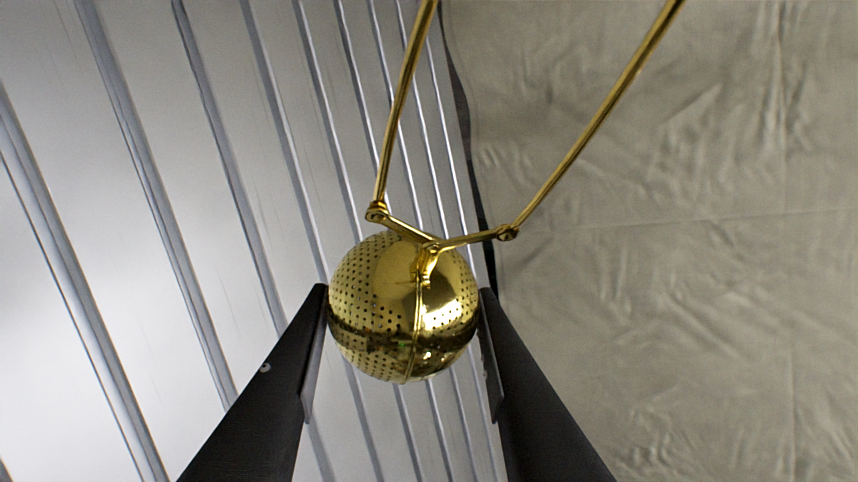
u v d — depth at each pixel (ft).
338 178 1.200
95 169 0.687
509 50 1.687
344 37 1.241
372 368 0.370
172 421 0.761
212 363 0.870
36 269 0.618
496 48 1.699
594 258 1.807
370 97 1.305
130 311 0.716
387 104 1.378
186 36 0.857
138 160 0.778
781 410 1.585
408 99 1.486
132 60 0.744
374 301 0.350
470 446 1.714
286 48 1.037
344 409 1.124
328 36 1.165
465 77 1.829
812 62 1.311
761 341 1.557
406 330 0.348
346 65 1.220
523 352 0.374
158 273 0.756
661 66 1.520
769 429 1.623
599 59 1.601
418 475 1.418
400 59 1.460
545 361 1.990
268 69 0.993
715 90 1.436
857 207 1.357
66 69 0.664
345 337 0.367
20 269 0.604
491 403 0.363
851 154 1.300
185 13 0.839
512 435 0.316
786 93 1.343
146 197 0.748
